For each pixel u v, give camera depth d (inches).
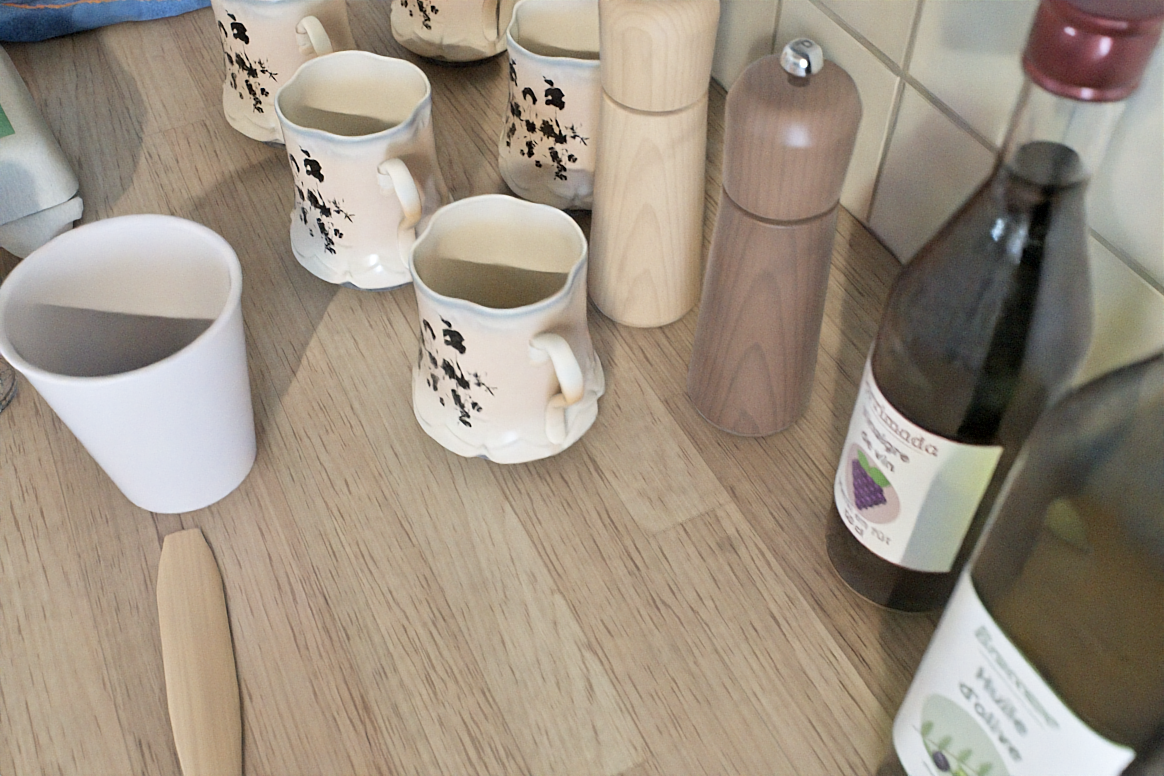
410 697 16.80
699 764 16.10
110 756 16.23
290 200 24.26
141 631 17.54
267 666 17.14
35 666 17.16
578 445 19.87
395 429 20.13
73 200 22.20
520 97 22.16
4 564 18.35
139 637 17.47
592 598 17.87
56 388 15.95
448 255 18.87
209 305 18.70
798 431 20.05
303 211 21.44
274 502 19.11
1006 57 18.51
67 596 17.95
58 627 17.59
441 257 18.71
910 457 15.00
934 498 15.29
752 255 17.09
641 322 21.50
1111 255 17.93
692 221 20.23
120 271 18.36
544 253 19.09
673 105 18.18
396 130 19.74
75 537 18.68
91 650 17.33
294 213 22.14
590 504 19.05
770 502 19.05
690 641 17.37
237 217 23.91
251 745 16.33
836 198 16.60
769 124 15.41
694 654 17.23
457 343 17.51
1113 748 10.60
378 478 19.43
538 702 16.73
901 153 21.83
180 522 18.86
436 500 19.12
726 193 17.06
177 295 18.80
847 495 16.76
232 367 17.35
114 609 17.80
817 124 15.31
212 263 17.94
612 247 20.52
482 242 19.11
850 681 16.92
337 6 23.73
